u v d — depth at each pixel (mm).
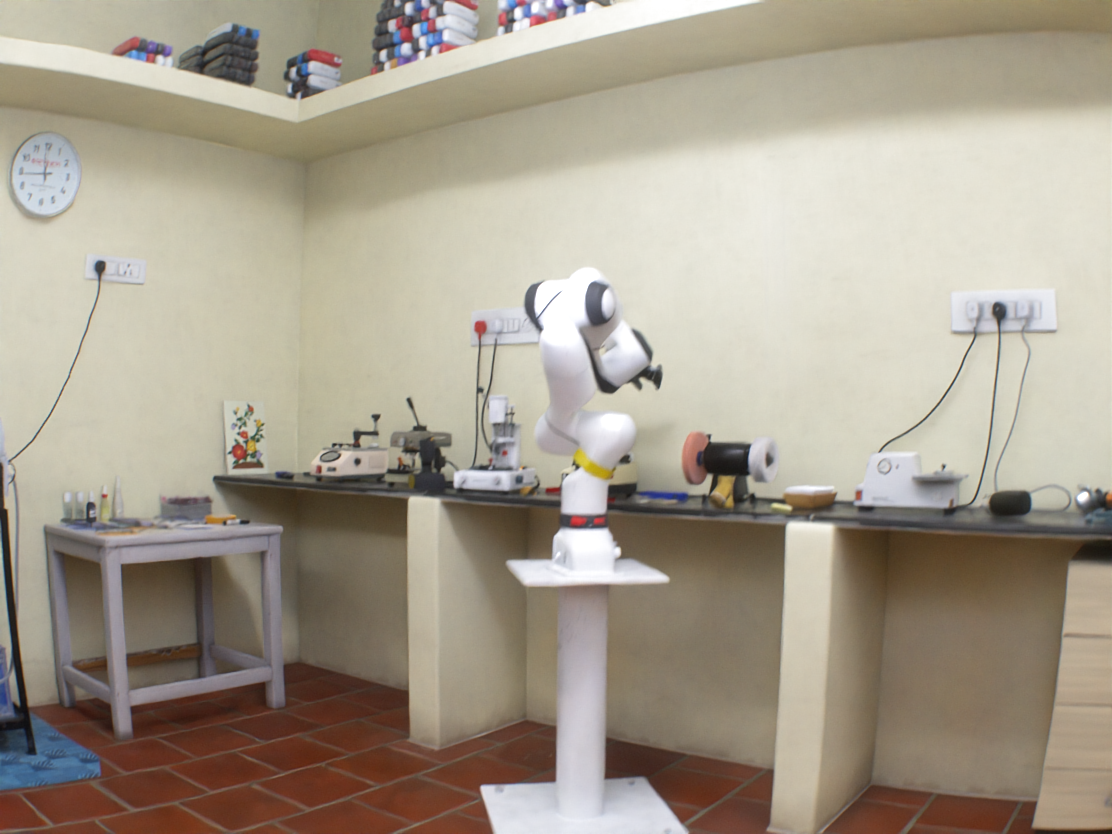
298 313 4045
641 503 2639
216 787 2499
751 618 2840
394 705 3449
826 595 2247
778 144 2786
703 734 2926
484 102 3283
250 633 3843
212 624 3604
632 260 3087
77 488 3213
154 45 2939
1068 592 1946
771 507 2515
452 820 2393
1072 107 2249
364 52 3846
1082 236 2261
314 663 3994
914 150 2540
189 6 3486
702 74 2932
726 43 2684
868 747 2554
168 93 3006
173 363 3550
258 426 3861
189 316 3604
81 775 2422
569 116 3231
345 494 3867
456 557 3045
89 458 3255
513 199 3371
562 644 2402
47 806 2141
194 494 3634
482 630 3144
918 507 2483
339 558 3890
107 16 3172
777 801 2304
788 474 2777
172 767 2616
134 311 3401
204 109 3218
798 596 2289
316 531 3974
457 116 3441
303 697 3492
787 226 2775
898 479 2352
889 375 2598
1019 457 2379
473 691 3109
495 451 3103
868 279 2632
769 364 2813
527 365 3331
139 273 3402
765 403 2820
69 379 3183
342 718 3257
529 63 2899
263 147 3761
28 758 2466
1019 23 2260
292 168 3988
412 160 3663
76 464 3210
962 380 2475
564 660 2396
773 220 2801
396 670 3703
